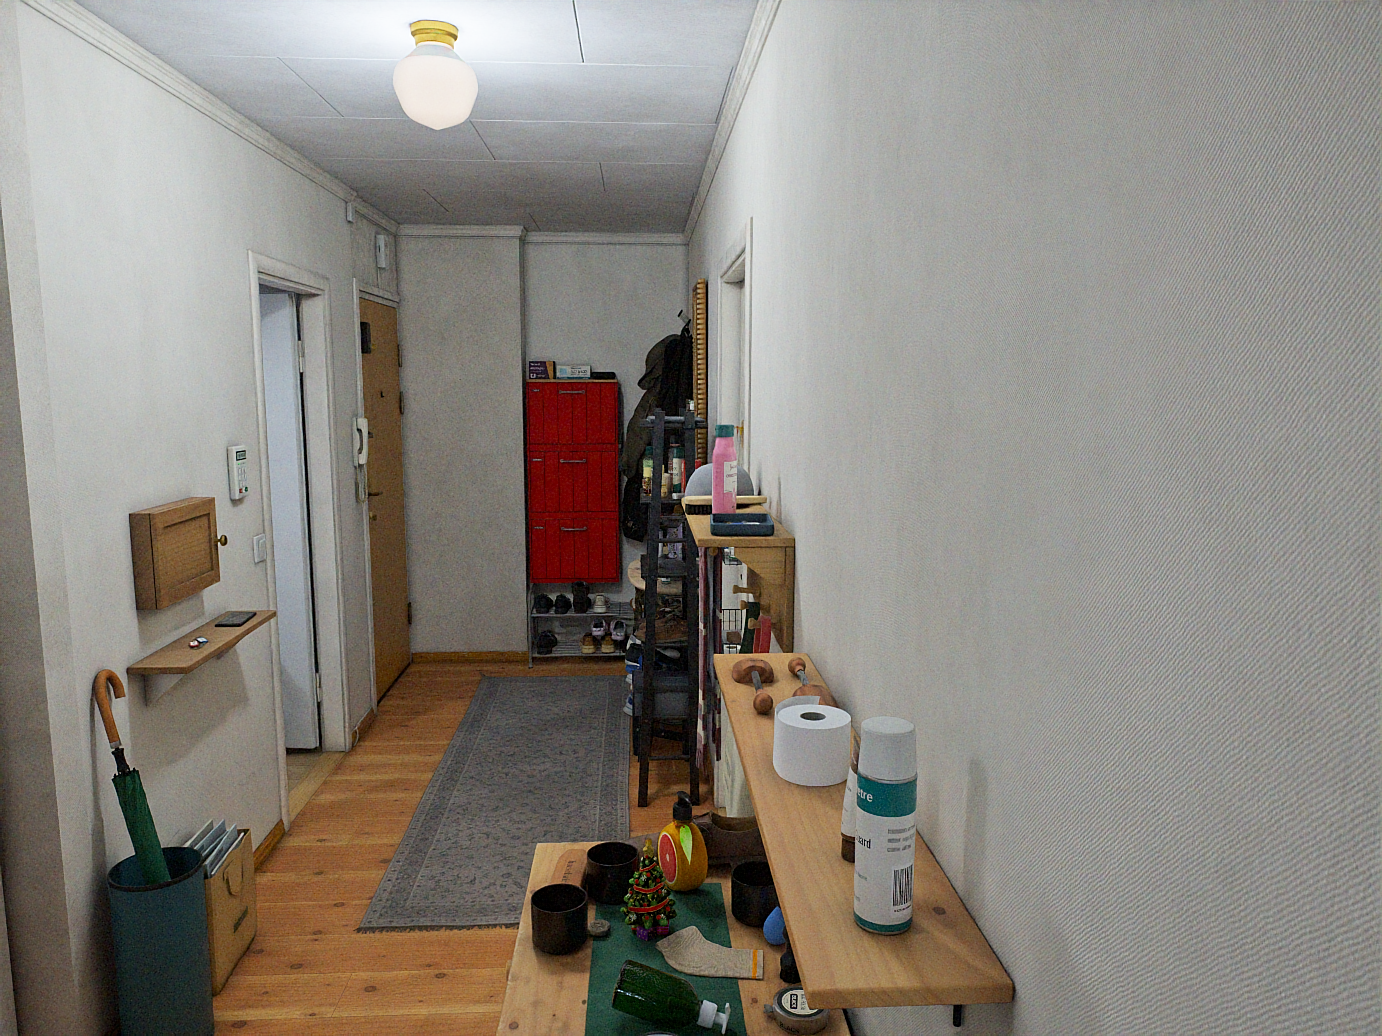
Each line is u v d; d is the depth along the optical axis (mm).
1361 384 416
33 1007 2239
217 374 3021
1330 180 434
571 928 1510
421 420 5520
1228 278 509
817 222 1658
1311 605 448
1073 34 688
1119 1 622
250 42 2471
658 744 4426
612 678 5390
